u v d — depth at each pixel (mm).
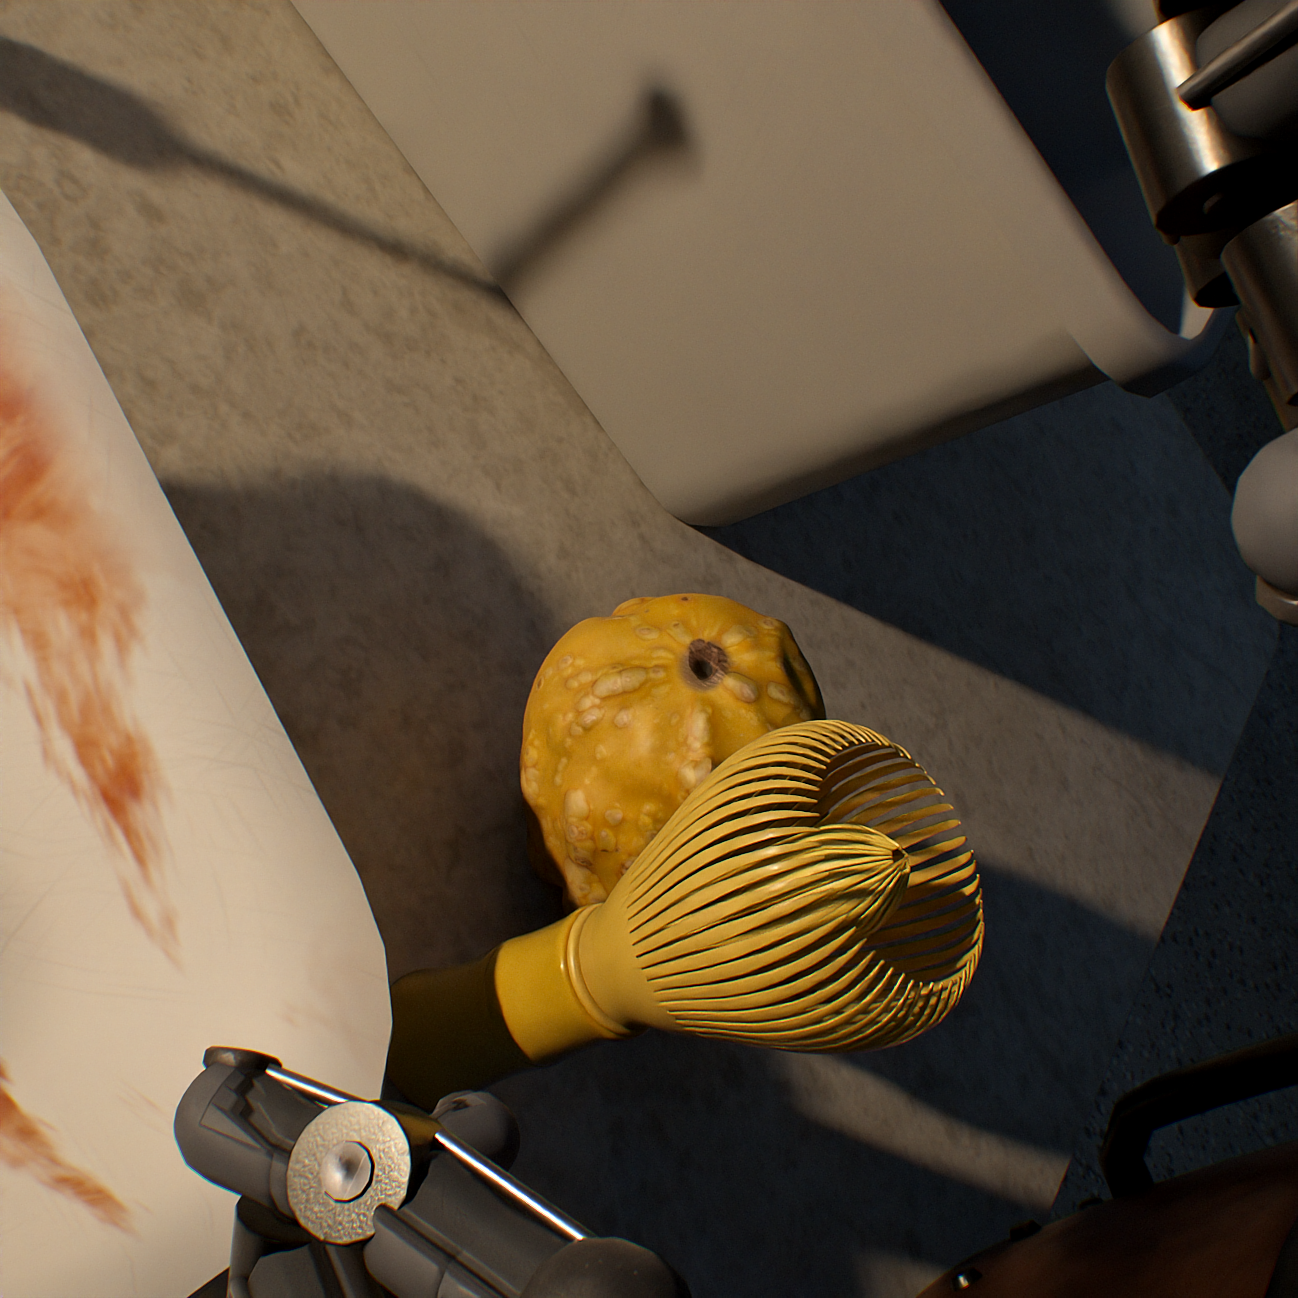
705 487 454
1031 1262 389
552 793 356
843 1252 407
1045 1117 484
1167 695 639
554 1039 315
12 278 296
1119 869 565
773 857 285
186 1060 280
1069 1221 411
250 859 291
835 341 412
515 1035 318
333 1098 189
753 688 346
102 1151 265
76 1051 281
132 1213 253
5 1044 279
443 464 415
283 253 405
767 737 283
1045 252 368
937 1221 434
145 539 294
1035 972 508
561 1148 360
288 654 360
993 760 537
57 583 292
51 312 298
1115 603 638
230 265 392
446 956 359
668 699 347
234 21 424
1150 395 390
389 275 428
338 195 426
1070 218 365
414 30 424
